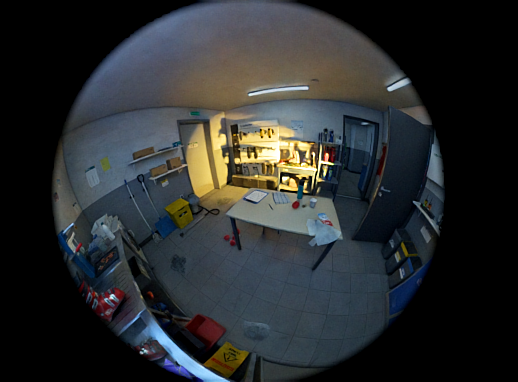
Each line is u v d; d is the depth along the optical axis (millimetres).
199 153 2834
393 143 506
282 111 2285
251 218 1105
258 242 1654
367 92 663
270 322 619
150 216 1663
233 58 639
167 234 1803
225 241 1714
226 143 3409
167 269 1165
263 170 2758
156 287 730
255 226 1982
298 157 2455
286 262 1280
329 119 1844
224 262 1364
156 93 872
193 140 2558
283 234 1740
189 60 515
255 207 1267
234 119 2955
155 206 1758
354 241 1254
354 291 612
